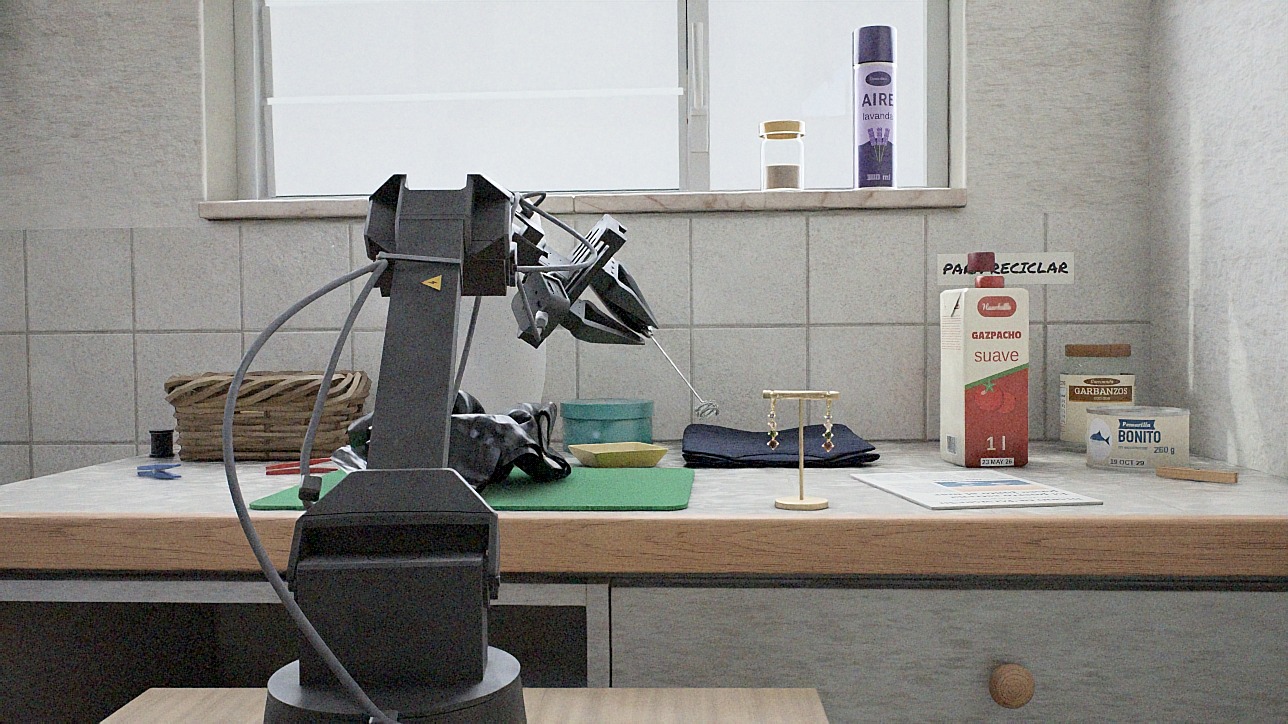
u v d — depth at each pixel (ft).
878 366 4.855
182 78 5.052
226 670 5.065
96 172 5.095
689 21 5.211
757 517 2.913
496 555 1.884
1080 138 4.788
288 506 3.142
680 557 2.916
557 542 2.937
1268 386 3.734
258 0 5.410
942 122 5.147
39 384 5.121
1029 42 4.789
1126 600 2.921
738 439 4.514
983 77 4.808
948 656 2.958
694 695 2.599
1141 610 2.919
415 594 1.831
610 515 2.965
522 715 1.887
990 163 4.818
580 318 3.759
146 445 5.096
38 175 5.114
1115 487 3.431
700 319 4.901
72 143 5.098
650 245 4.905
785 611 2.984
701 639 3.002
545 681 4.965
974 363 3.919
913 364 4.844
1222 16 4.059
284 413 4.301
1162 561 2.831
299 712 1.719
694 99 5.103
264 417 4.303
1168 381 4.578
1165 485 3.463
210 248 5.043
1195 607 2.909
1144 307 4.769
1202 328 4.248
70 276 5.093
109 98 5.079
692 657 3.005
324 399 2.078
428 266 2.358
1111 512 2.977
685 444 4.190
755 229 4.871
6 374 5.130
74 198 5.106
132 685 4.363
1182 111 4.420
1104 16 4.764
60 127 5.099
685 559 2.915
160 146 5.070
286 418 4.305
